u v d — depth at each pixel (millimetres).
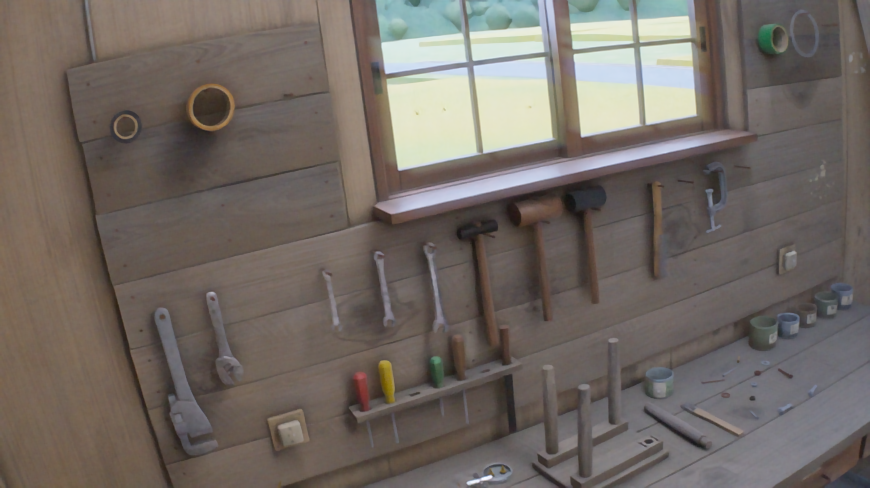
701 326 2126
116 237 1402
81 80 1304
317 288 1604
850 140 2303
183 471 1567
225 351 1506
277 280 1563
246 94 1447
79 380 1447
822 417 1730
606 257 1910
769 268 2209
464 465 1821
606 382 2038
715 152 1996
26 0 1235
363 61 1563
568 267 1865
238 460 1616
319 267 1595
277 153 1501
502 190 1635
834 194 2289
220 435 1586
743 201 2088
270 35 1438
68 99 1318
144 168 1395
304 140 1518
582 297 1906
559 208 1739
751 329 2158
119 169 1375
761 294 2219
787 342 2163
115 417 1497
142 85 1356
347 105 1557
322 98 1513
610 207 1879
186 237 1462
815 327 2222
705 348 2186
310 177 1542
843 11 2161
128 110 1320
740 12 1942
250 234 1516
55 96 1306
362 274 1640
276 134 1491
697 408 1886
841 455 1704
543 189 1680
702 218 2028
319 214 1568
